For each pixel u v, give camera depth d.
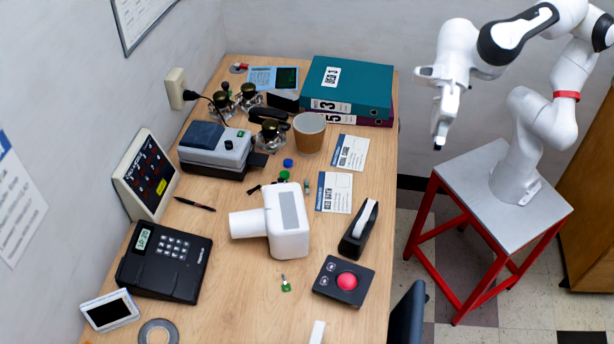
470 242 1.939
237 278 1.004
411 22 1.493
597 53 0.974
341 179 1.222
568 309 1.657
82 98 0.822
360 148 1.310
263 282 0.997
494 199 1.337
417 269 1.845
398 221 2.031
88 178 0.890
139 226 1.016
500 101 1.667
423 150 1.964
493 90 1.635
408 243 1.789
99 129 0.909
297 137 1.229
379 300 0.964
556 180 1.928
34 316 0.714
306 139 1.216
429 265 1.707
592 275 1.504
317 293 0.978
